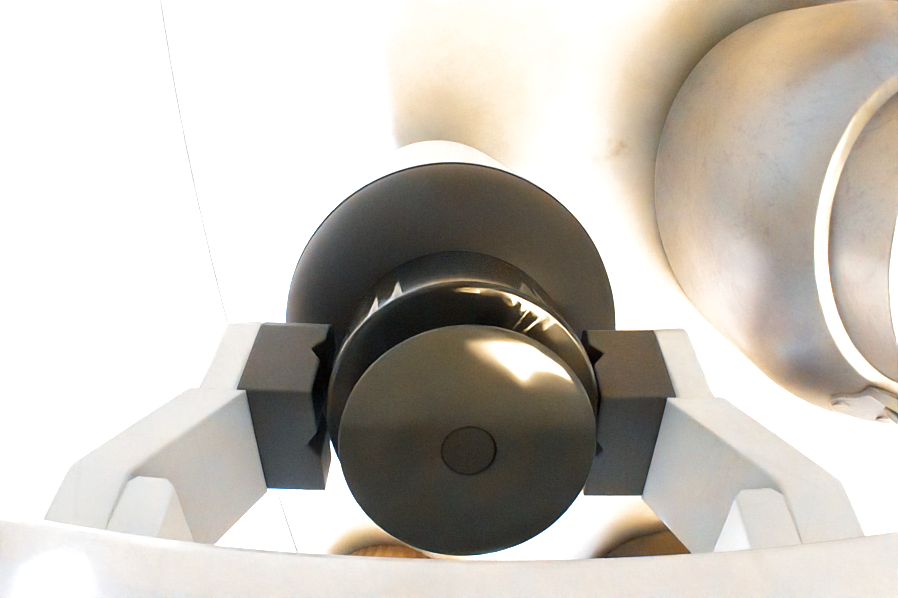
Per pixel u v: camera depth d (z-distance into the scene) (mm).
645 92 258
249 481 92
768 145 178
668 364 92
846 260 162
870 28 167
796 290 178
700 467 83
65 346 290
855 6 179
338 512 307
